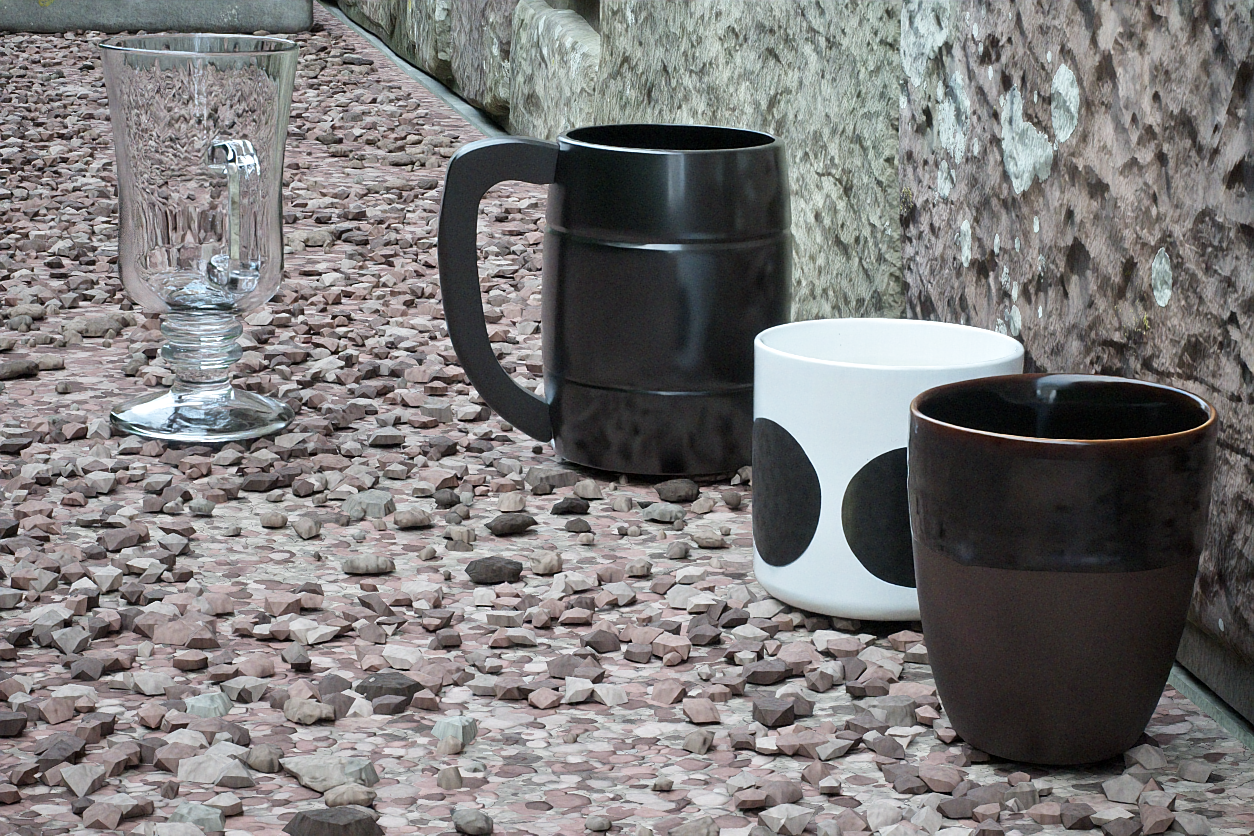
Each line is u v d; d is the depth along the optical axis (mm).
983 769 806
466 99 2325
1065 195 959
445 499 1071
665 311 1089
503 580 975
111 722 817
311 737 818
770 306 1108
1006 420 837
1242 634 837
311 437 1156
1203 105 849
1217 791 793
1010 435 766
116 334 1373
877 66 1185
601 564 1003
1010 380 836
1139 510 768
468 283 1119
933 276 1097
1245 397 831
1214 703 881
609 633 906
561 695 851
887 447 903
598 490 1091
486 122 2226
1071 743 792
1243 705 853
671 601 952
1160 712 858
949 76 1073
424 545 1023
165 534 1028
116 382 1270
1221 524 849
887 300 1174
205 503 1051
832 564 916
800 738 813
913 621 932
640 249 1086
